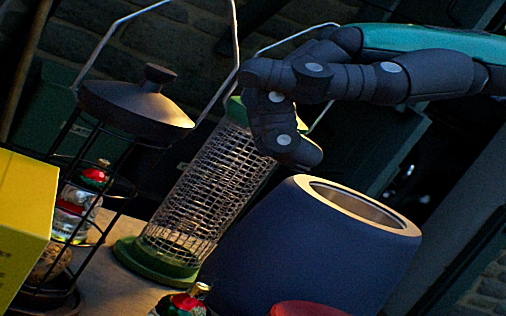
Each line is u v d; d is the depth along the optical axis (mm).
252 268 581
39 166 441
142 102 525
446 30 460
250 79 413
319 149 456
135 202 2500
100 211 870
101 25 2333
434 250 3155
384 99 424
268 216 593
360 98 426
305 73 408
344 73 416
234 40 552
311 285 566
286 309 501
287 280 568
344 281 567
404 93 425
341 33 439
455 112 5593
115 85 536
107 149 2108
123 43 2380
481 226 2974
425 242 3239
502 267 3052
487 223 2931
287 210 583
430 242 3208
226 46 2406
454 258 3014
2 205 360
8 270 348
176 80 2456
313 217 570
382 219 654
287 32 2461
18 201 374
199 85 2478
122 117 514
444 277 2983
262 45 2470
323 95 421
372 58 442
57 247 583
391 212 649
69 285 581
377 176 1626
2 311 356
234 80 2495
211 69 2473
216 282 597
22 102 2235
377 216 657
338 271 565
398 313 3132
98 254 746
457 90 441
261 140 473
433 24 1847
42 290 562
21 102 2397
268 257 577
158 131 524
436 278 3044
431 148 4547
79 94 532
